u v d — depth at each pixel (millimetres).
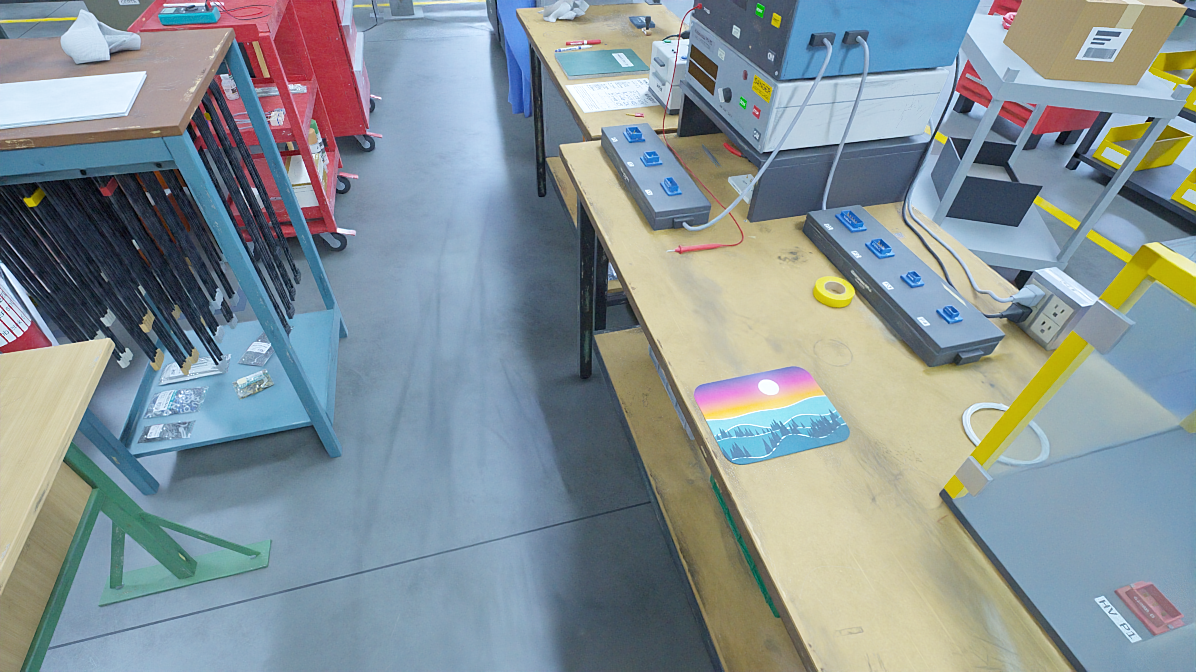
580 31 2242
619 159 1401
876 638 661
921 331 977
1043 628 673
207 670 1379
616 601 1521
